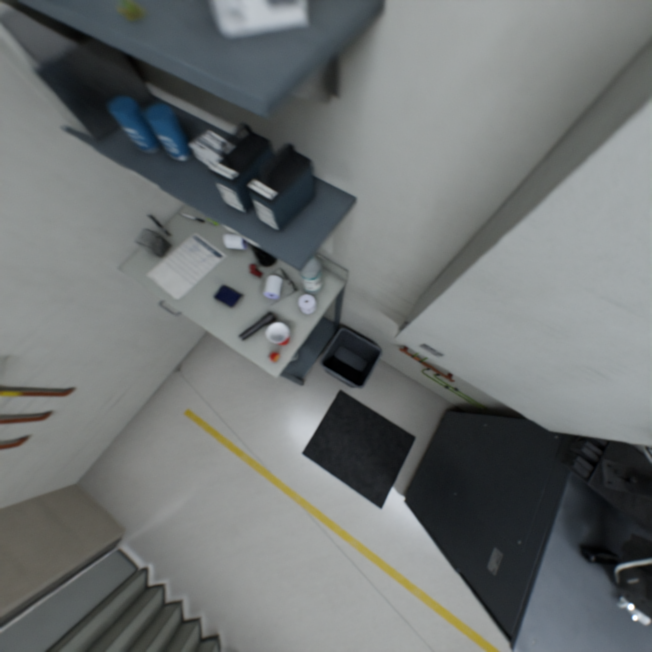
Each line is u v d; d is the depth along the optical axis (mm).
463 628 1342
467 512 966
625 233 227
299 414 1681
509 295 367
